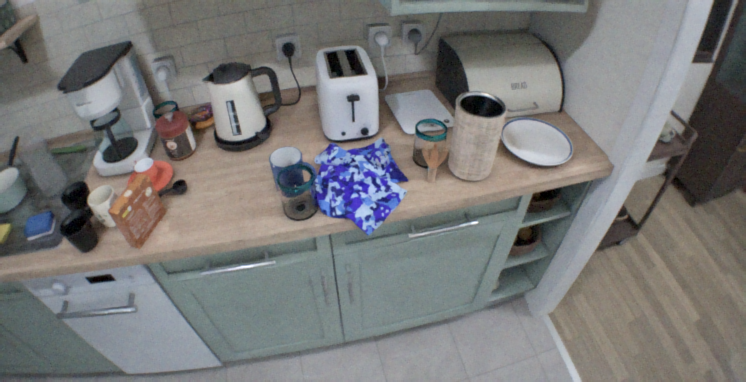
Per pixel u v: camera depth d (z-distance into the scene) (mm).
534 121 1175
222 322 1215
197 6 1059
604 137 1082
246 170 1061
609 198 1103
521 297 1736
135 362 1293
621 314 1611
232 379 1482
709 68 1729
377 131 1146
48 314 1000
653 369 1380
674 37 726
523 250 1463
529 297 1693
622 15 889
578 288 1744
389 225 1049
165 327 1151
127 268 916
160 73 1100
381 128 1184
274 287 1133
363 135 1112
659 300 1635
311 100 1311
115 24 1016
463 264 1284
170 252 867
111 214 786
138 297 1015
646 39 829
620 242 1880
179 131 1045
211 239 887
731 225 1939
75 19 959
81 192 938
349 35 1247
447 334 1626
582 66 1116
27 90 1047
